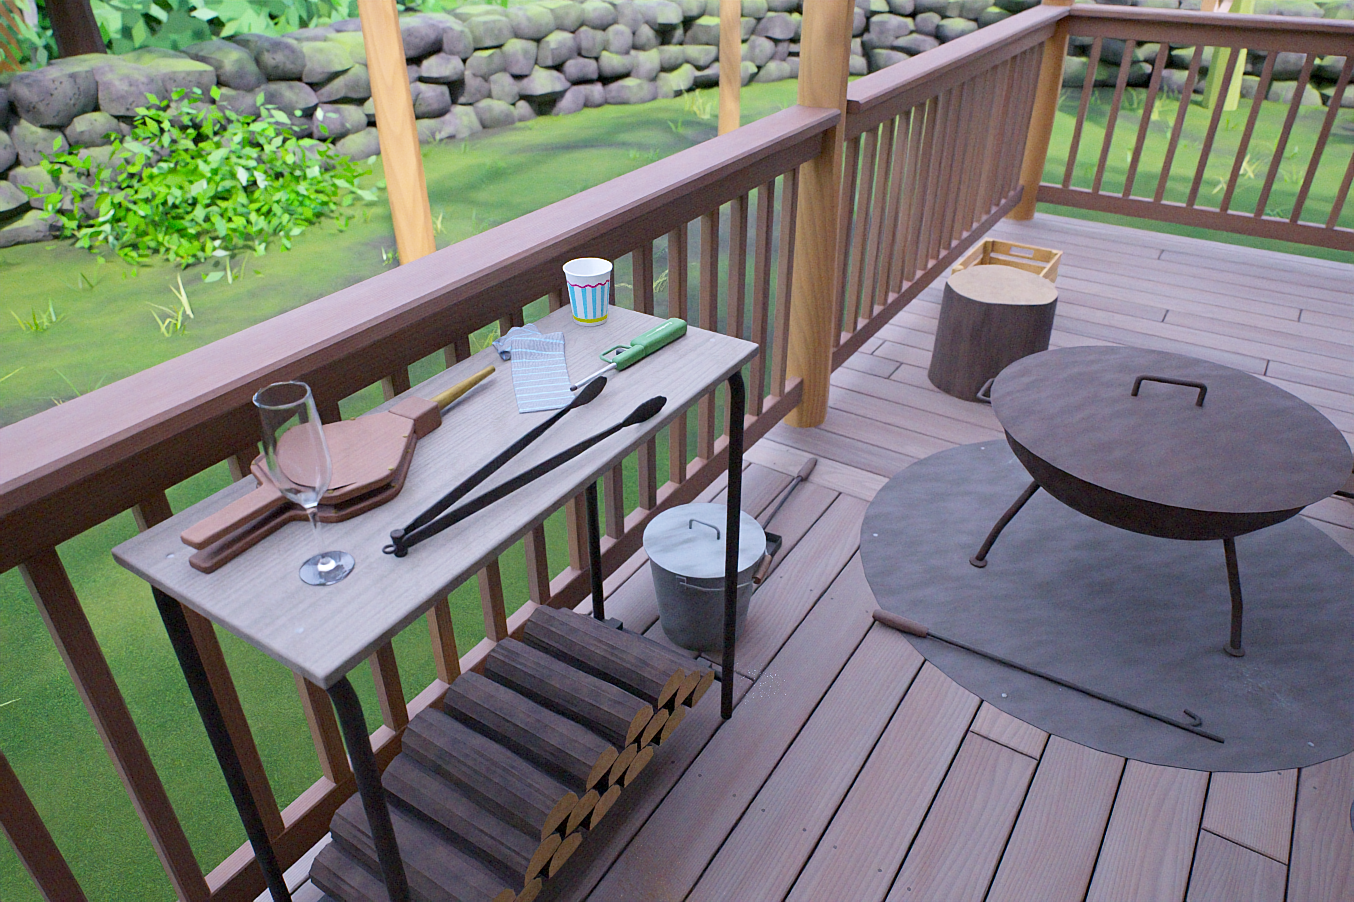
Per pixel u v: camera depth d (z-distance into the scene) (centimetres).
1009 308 285.6
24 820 111.9
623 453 122.9
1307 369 321.6
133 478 110.7
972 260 364.5
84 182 475.5
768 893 158.8
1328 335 344.5
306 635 92.8
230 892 143.6
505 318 161.1
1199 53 390.7
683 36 722.5
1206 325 352.4
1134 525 192.0
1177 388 210.8
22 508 97.1
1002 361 294.5
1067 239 433.4
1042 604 219.7
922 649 207.3
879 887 159.7
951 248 375.0
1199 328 350.2
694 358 144.4
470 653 183.3
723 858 164.4
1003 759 182.3
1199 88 730.5
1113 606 219.0
